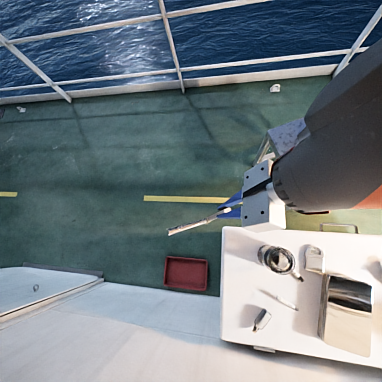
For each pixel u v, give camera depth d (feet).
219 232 4.526
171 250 4.641
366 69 0.440
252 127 5.001
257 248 2.464
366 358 2.009
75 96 6.416
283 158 0.785
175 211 4.857
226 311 2.361
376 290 2.129
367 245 2.245
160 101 5.771
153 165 5.294
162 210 4.930
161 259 4.636
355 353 1.910
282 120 4.889
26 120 6.684
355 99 0.461
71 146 6.016
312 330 2.153
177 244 4.648
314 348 2.111
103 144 5.796
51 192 5.740
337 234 2.338
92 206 5.355
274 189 0.855
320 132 0.580
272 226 0.899
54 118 6.448
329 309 2.034
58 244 5.274
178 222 4.774
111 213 5.190
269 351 2.164
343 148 0.517
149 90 5.918
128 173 5.386
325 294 2.105
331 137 0.545
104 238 5.054
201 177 4.941
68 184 5.691
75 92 6.223
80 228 5.262
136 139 5.609
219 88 5.480
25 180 6.045
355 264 2.223
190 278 4.396
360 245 2.258
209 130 5.221
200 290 4.153
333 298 2.051
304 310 2.211
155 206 4.993
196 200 4.816
